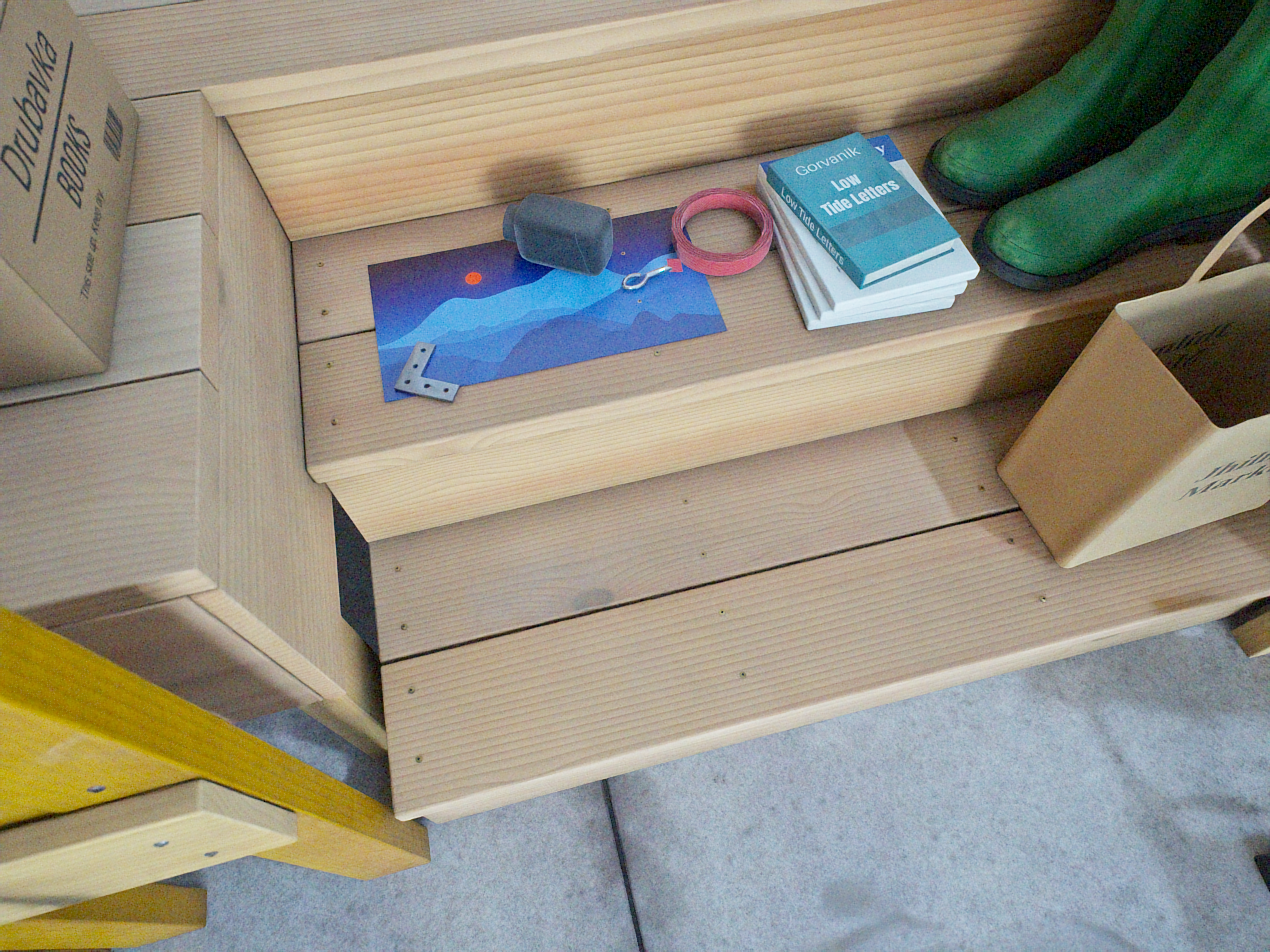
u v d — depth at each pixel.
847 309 0.774
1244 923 0.873
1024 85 0.943
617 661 0.831
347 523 1.134
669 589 0.871
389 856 0.812
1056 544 0.867
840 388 0.873
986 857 0.907
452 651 0.841
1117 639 0.990
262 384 0.673
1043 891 0.890
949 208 0.881
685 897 0.893
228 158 0.730
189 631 0.535
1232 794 0.936
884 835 0.920
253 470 0.605
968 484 0.926
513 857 0.916
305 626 0.641
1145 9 0.767
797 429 0.926
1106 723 0.977
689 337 0.798
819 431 0.943
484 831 0.930
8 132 0.495
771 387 0.838
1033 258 0.789
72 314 0.520
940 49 0.873
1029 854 0.908
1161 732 0.970
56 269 0.513
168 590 0.487
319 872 0.914
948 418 0.972
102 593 0.472
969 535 0.894
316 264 0.860
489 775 0.778
